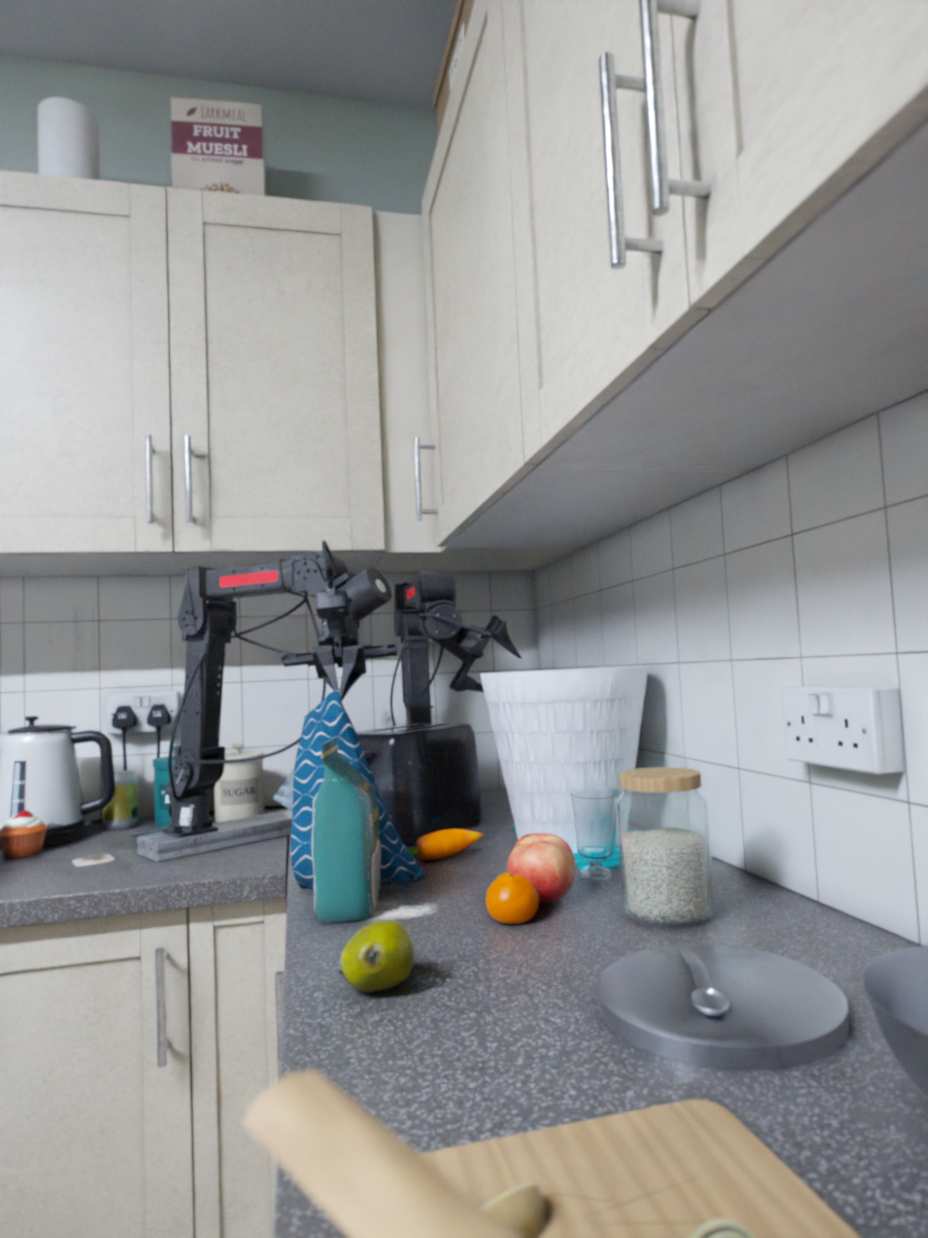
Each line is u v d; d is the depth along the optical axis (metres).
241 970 1.150
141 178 1.775
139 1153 1.101
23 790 1.417
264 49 1.743
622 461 0.931
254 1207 1.131
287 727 1.754
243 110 1.642
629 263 0.642
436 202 1.435
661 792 0.841
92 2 1.604
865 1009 0.621
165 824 1.540
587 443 0.849
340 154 1.888
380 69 1.815
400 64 1.803
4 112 1.717
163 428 1.438
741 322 0.562
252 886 1.133
